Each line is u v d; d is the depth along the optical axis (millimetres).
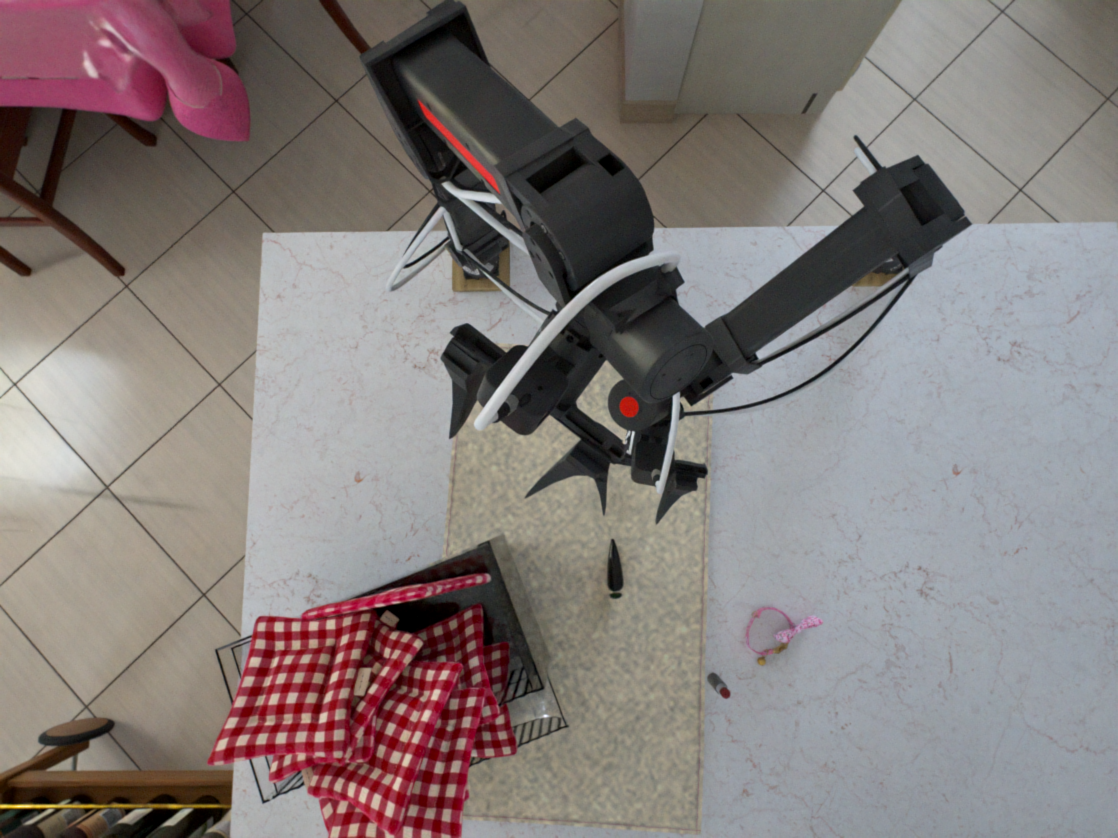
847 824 797
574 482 852
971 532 845
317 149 1728
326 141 1731
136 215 1704
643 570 836
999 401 869
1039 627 828
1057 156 1717
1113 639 826
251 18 1783
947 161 1716
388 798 494
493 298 891
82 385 1642
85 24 969
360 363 879
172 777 1267
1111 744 809
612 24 1776
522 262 898
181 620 1562
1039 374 874
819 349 880
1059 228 902
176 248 1691
